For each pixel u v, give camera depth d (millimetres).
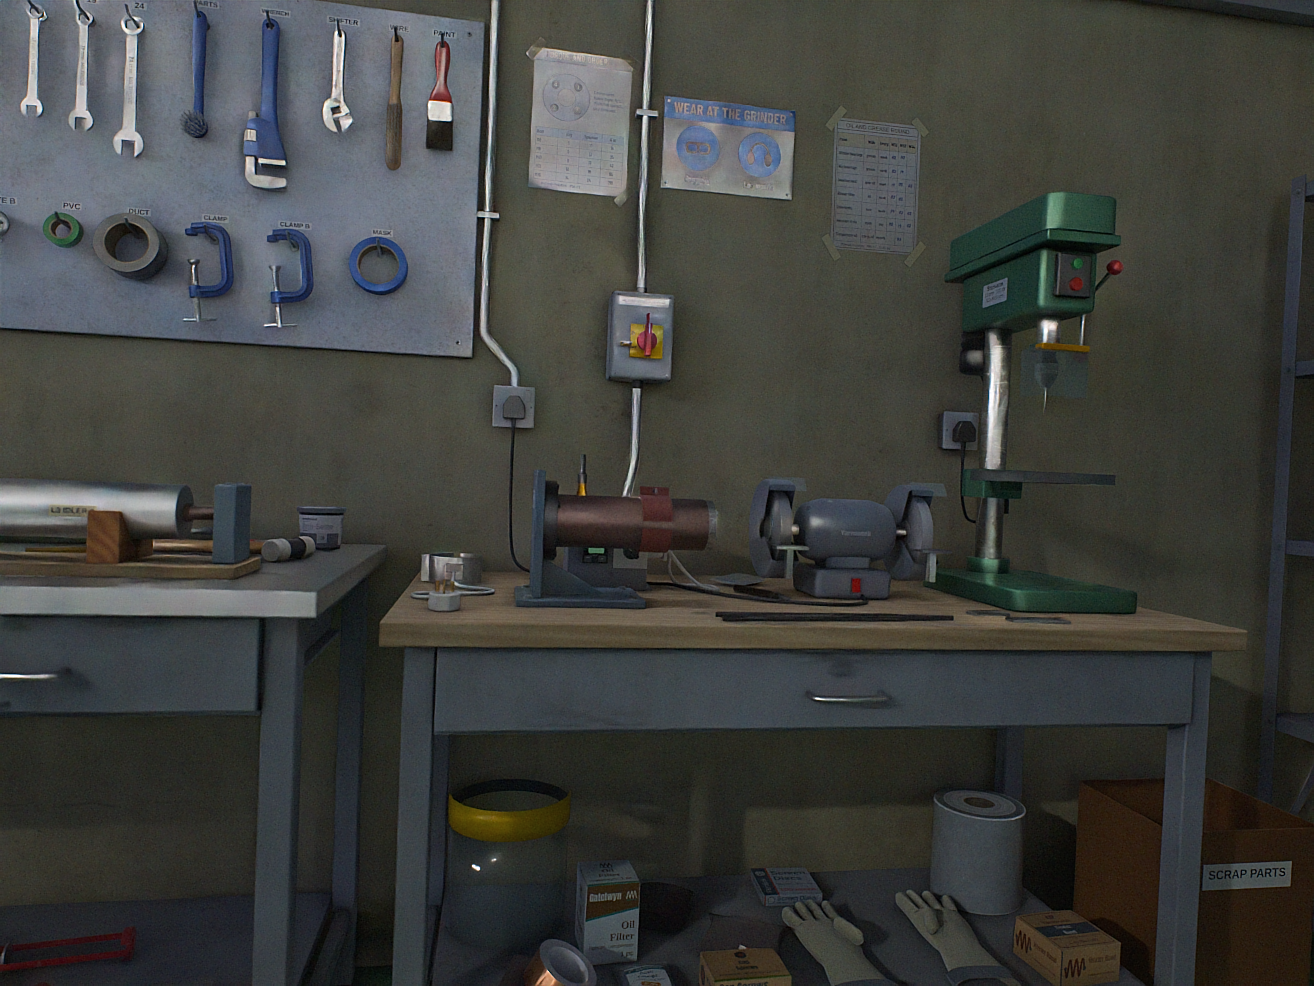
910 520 1752
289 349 1839
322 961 1612
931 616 1461
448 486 1904
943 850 1898
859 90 2044
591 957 1598
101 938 1567
